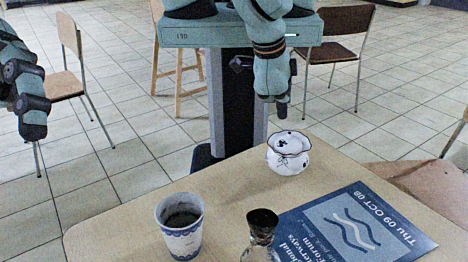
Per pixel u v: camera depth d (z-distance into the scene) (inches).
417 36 164.26
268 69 21.96
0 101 14.08
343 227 25.90
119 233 25.75
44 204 67.37
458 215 41.50
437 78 119.92
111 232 25.84
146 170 76.40
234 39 38.27
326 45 99.72
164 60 138.04
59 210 65.91
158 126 93.00
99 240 25.19
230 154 62.40
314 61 88.51
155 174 75.15
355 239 24.91
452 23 184.78
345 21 82.75
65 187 71.68
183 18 38.47
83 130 91.50
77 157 80.90
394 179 47.45
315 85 115.62
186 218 24.77
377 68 128.63
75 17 203.23
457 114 97.35
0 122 95.57
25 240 59.70
